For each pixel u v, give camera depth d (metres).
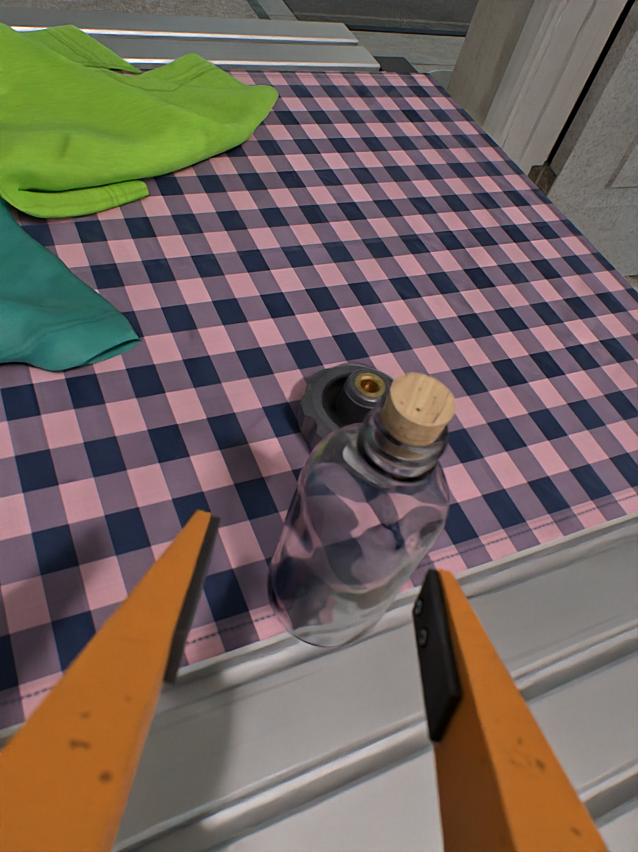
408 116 0.460
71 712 0.082
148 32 0.458
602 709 0.228
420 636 0.129
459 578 0.249
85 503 0.233
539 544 0.263
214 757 0.194
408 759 0.205
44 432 0.247
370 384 0.262
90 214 0.328
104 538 0.227
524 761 0.094
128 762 0.078
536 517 0.271
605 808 0.220
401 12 2.580
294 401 0.282
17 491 0.231
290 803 0.202
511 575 0.267
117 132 0.344
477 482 0.276
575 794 0.091
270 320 0.309
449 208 0.399
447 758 0.108
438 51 2.438
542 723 0.220
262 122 0.415
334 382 0.274
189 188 0.357
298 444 0.268
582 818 0.088
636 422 0.318
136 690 0.088
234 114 0.399
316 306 0.321
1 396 0.253
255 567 0.232
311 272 0.336
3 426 0.245
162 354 0.282
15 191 0.306
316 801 0.193
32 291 0.284
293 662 0.228
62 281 0.293
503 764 0.093
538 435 0.299
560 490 0.282
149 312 0.296
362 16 2.475
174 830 0.189
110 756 0.078
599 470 0.294
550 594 0.251
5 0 1.996
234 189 0.365
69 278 0.296
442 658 0.116
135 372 0.273
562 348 0.340
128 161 0.331
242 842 0.183
